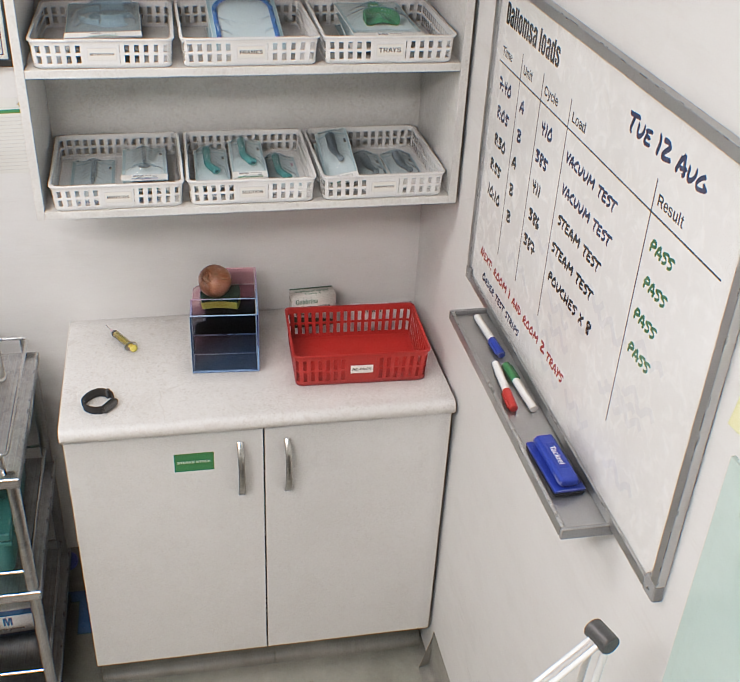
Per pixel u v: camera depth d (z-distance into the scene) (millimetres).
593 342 1442
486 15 1849
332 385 2234
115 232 2319
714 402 1130
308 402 2176
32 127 1858
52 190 1927
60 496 2705
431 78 2158
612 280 1366
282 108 2220
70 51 1792
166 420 2102
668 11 1188
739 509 1094
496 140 1809
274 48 1898
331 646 2700
